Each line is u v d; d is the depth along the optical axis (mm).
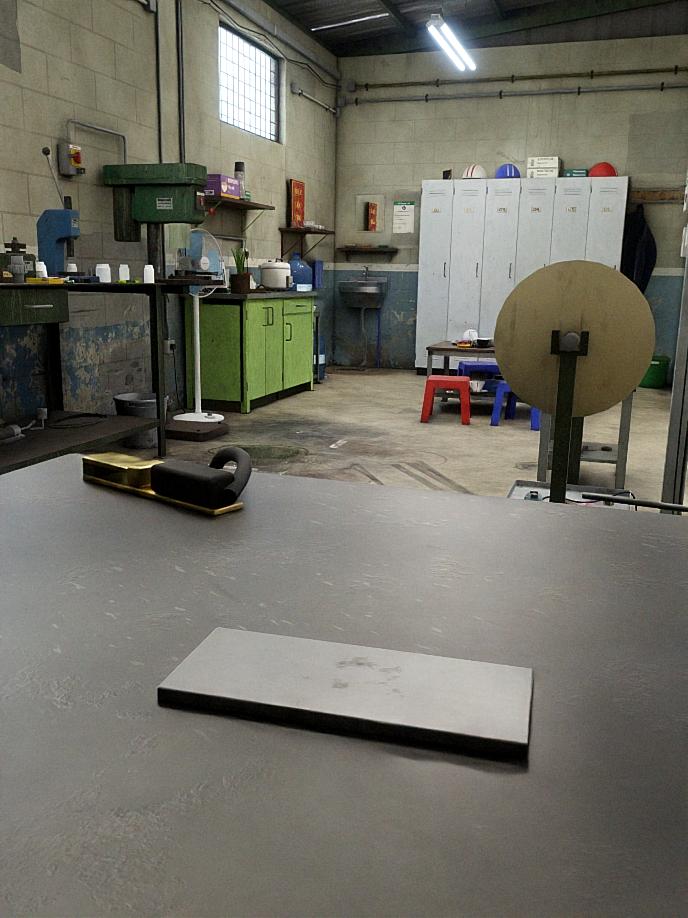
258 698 264
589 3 7313
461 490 3684
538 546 434
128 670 291
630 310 2109
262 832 208
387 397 6446
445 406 6055
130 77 4810
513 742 242
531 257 7335
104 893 187
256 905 184
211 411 5263
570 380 2086
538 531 460
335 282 8440
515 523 474
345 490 539
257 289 5865
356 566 399
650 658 308
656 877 195
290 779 230
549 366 2203
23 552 410
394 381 7427
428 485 3761
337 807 218
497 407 5277
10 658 298
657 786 230
